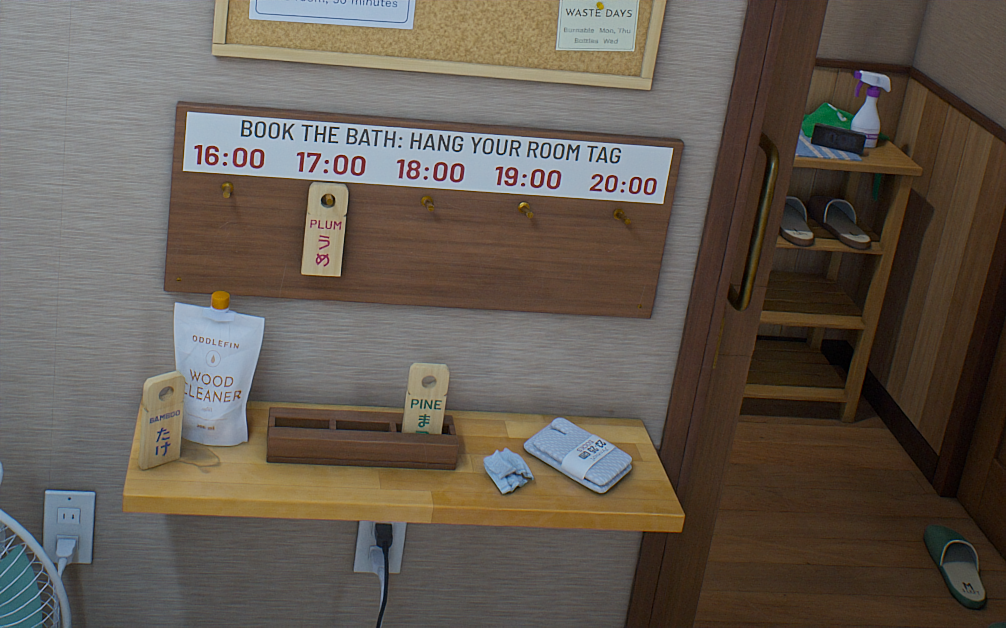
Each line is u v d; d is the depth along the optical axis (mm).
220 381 1606
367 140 1628
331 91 1623
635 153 1669
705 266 1737
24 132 1600
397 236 1672
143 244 1659
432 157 1643
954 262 3162
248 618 1843
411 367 1630
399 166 1643
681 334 1774
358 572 1838
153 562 1800
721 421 1984
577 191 1677
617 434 1761
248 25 1577
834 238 3315
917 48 3440
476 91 1641
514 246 1692
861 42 3424
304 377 1738
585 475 1633
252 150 1617
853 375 3373
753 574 2779
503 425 1750
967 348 3077
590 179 1674
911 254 3367
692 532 2039
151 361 1709
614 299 1729
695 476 2009
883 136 3369
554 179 1669
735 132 1683
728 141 1686
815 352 3619
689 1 1633
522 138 1648
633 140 1664
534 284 1711
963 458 3107
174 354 1709
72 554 1741
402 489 1591
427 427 1649
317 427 1653
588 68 1636
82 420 1725
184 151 1610
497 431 1735
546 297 1718
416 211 1664
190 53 1591
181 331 1615
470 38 1609
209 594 1825
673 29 1642
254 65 1603
